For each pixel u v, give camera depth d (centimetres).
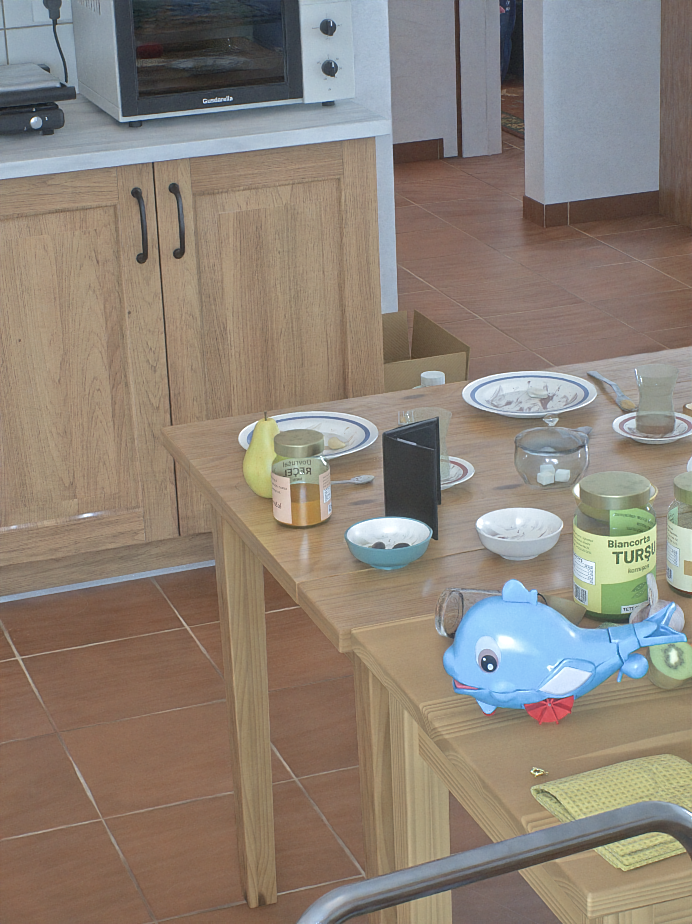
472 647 208.6
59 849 342.4
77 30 441.8
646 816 145.1
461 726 212.2
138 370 421.6
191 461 291.4
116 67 415.5
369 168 424.6
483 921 318.1
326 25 424.1
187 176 412.5
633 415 297.1
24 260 407.0
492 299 622.6
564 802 193.8
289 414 301.8
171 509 433.4
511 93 907.8
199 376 426.3
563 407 301.1
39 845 343.8
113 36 413.4
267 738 315.1
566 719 212.7
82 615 426.6
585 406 306.0
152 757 370.0
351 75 430.6
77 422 420.9
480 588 248.1
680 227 690.6
